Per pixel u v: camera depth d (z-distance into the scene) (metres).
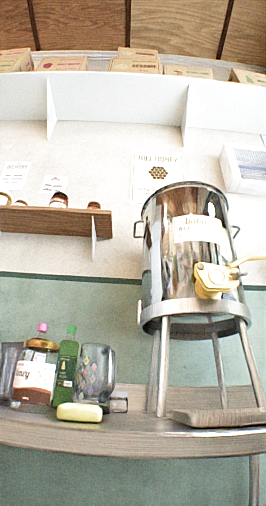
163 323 0.589
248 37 1.914
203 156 1.415
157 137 1.491
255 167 1.333
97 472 0.663
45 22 1.891
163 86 1.354
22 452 0.677
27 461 0.665
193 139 1.496
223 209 0.766
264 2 1.632
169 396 0.772
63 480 0.645
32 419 0.312
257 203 1.241
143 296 0.700
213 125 1.539
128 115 1.516
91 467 0.670
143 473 0.666
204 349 0.866
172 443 0.275
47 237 1.088
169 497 0.630
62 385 0.674
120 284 0.984
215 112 1.464
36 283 0.973
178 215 0.715
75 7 1.799
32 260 1.026
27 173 1.289
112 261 1.037
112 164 1.349
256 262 1.059
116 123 1.554
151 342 0.873
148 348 0.862
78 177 1.288
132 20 1.886
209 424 0.317
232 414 0.319
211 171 1.350
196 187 0.761
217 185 1.295
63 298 0.946
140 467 0.675
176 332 0.814
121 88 1.374
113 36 1.998
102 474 0.661
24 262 1.019
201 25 1.882
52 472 0.655
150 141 1.468
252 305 0.956
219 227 0.700
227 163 1.270
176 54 2.104
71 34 1.984
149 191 1.249
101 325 0.898
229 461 0.683
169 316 0.600
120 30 1.955
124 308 0.934
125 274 1.008
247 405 0.758
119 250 1.066
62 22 1.898
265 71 2.103
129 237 1.103
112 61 1.463
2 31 1.924
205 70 1.428
